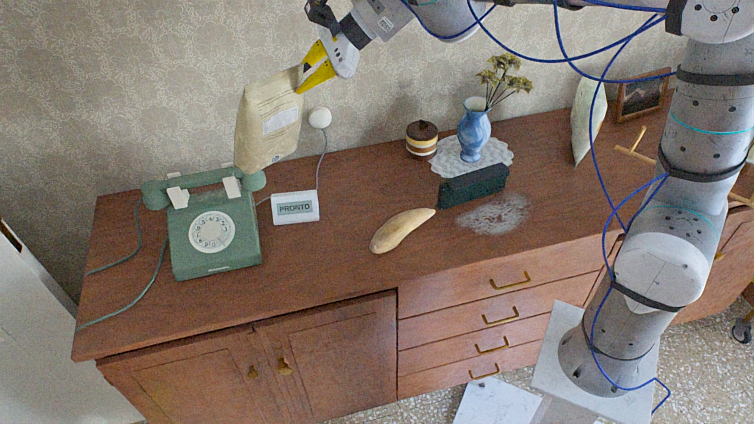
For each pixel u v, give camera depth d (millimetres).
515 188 1295
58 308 1252
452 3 748
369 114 1364
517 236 1187
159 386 1174
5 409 1499
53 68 1063
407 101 1366
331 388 1419
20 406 1508
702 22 513
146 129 1221
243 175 1142
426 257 1151
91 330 1040
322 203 1273
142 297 1092
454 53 1296
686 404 1770
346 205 1267
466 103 1268
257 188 1165
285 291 1096
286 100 928
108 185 1307
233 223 1136
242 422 1425
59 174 1246
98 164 1255
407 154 1389
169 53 1104
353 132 1393
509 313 1384
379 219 1232
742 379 1827
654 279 730
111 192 1325
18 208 1285
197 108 1217
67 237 1393
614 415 964
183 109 1209
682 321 1778
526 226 1208
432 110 1411
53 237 1380
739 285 1677
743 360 1876
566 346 1033
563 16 1303
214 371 1191
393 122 1405
